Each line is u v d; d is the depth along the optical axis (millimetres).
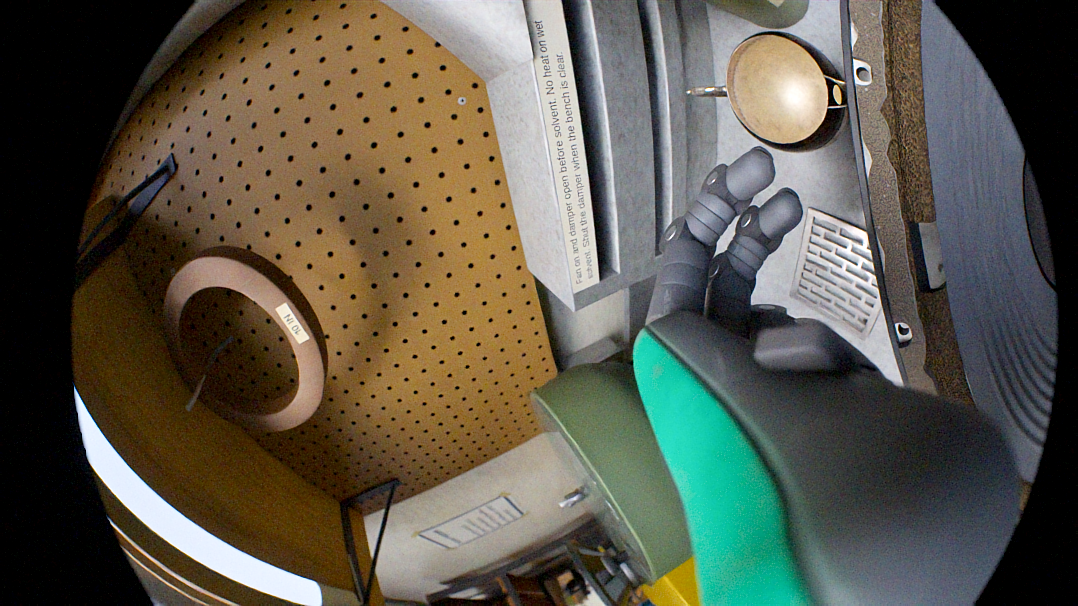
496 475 612
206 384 149
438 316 326
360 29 128
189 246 123
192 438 133
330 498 361
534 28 124
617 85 170
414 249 274
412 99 195
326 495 355
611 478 200
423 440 411
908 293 71
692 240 134
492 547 861
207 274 114
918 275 69
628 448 212
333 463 342
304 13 83
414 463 426
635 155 211
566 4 137
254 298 148
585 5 126
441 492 553
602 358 495
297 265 213
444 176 251
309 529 265
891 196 64
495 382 423
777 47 113
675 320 85
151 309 101
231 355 198
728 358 57
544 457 665
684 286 122
